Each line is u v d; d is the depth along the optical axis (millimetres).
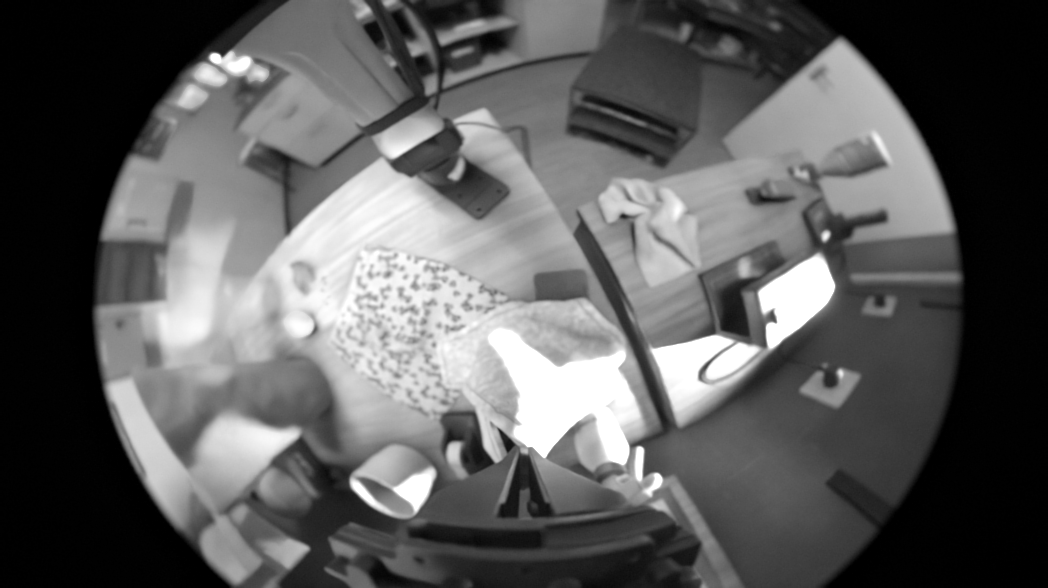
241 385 166
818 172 187
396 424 351
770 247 260
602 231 291
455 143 196
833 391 138
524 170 310
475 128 308
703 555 79
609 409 326
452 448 282
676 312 291
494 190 304
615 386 281
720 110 1008
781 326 181
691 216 272
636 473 171
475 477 64
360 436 362
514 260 320
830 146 314
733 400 294
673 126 924
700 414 298
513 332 265
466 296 324
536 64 1079
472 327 321
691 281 287
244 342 381
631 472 176
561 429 143
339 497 356
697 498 165
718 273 272
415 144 170
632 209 258
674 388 298
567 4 450
